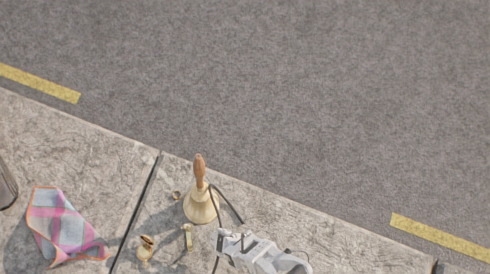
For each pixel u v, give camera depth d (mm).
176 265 1120
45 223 1150
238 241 993
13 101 1267
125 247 1136
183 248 1134
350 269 1120
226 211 1168
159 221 1157
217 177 1199
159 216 1162
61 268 1116
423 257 1132
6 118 1250
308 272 834
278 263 892
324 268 1121
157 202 1174
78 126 1243
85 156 1214
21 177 1193
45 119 1249
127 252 1130
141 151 1221
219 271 1115
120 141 1230
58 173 1198
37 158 1211
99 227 1150
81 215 1160
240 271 1115
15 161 1208
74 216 1139
